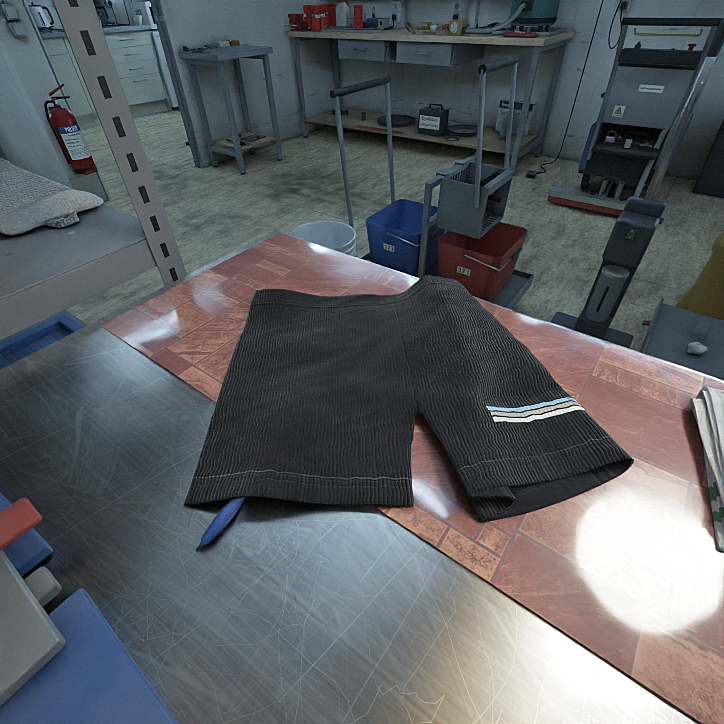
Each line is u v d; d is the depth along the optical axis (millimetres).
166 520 305
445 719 219
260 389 392
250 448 338
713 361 1475
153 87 5368
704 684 226
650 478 319
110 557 286
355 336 452
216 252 2552
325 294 522
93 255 516
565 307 2033
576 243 2525
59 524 305
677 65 2346
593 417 365
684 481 317
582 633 245
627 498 307
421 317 448
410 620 253
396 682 231
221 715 222
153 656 243
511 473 313
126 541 294
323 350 433
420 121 3735
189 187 3416
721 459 313
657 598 257
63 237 557
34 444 360
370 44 3522
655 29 2946
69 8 400
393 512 304
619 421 361
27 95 2644
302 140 4394
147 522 304
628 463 322
